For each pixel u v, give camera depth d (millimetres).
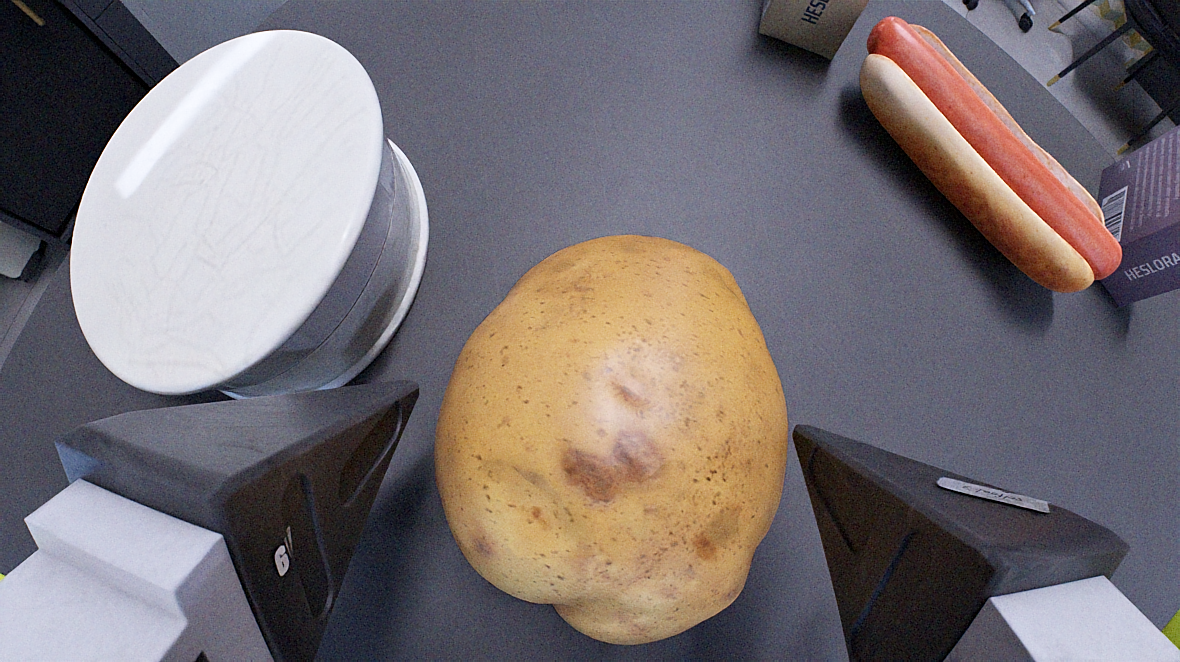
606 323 79
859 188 163
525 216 154
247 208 98
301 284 95
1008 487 141
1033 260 137
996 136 133
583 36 171
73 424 130
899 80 139
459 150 158
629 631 81
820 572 134
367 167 101
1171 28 762
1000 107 142
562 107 164
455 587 129
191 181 99
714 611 82
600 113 164
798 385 146
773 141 165
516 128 161
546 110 163
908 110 142
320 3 174
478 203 154
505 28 171
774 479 81
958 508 52
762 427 79
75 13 597
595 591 74
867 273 155
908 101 140
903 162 167
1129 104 1277
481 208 154
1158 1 755
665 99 166
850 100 172
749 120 166
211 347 91
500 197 155
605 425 72
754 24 178
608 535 71
